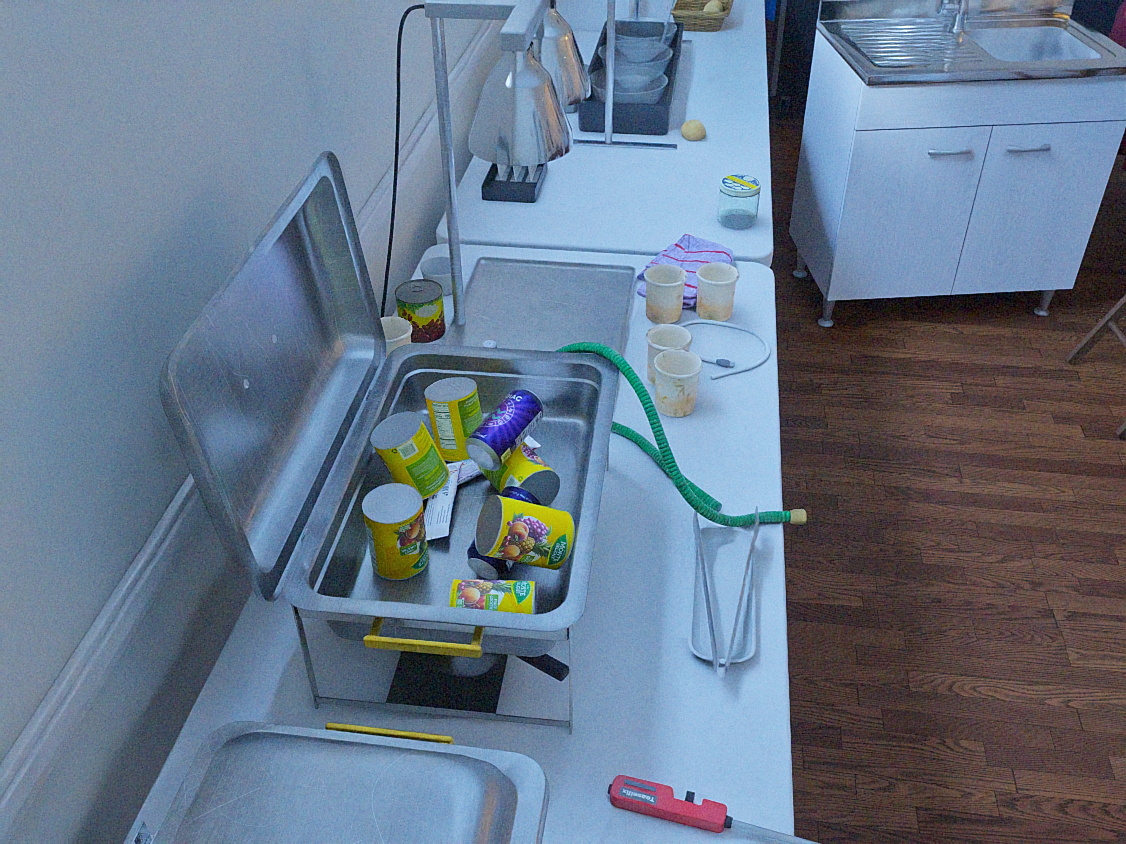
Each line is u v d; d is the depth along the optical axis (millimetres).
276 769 969
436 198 2635
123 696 1303
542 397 1642
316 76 1773
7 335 1027
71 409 1144
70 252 1119
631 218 2441
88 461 1185
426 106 2474
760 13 3683
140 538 1313
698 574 1524
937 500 2769
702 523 1622
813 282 3674
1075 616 2447
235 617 1620
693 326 2070
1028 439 2970
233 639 1444
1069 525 2690
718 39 3461
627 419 1832
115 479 1244
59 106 1080
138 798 1362
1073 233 3250
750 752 1295
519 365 1621
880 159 3046
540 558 1306
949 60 2973
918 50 3037
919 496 2782
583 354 1620
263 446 1356
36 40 1035
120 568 1272
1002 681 2300
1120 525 2689
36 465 1090
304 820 927
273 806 938
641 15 3673
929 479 2836
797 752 2160
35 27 1032
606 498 1669
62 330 1116
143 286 1272
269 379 1378
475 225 2418
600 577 1532
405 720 1336
